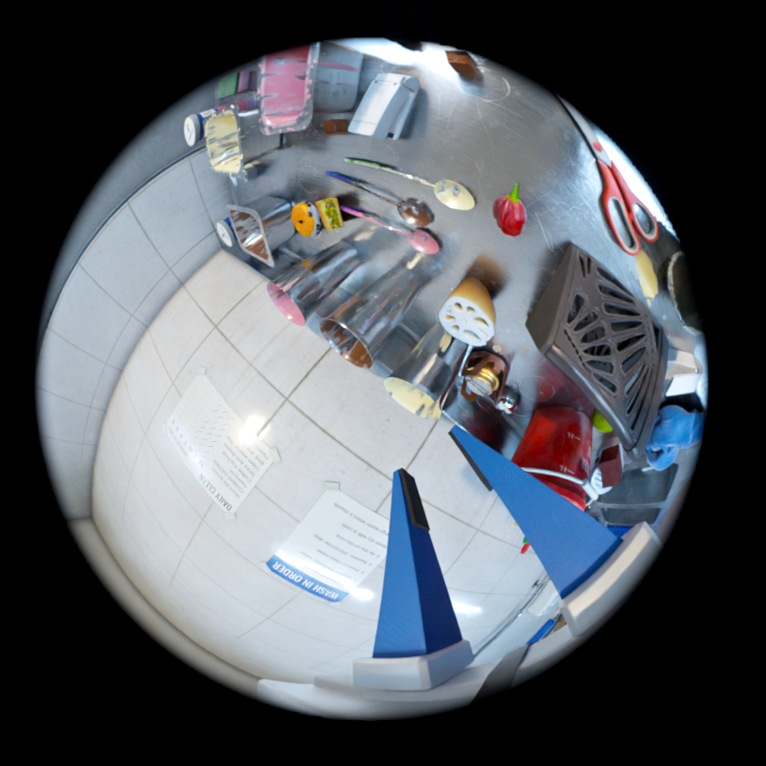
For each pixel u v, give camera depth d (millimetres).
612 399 83
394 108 62
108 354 212
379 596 293
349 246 329
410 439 418
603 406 90
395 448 408
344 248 324
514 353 292
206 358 382
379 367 450
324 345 442
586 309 98
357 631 236
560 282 120
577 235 87
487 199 136
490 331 213
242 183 275
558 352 116
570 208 71
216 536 271
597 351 153
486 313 202
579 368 104
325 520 341
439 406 253
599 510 318
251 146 117
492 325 204
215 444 336
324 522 339
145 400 308
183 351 371
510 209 113
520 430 437
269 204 269
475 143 80
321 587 282
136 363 320
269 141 130
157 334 361
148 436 287
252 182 265
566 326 110
